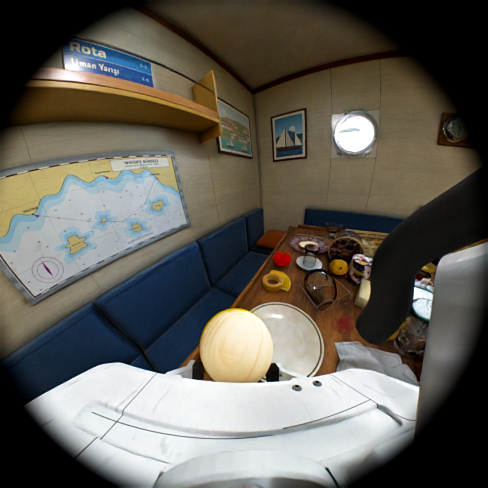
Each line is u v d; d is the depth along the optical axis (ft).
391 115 1.636
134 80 0.783
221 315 0.375
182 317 2.156
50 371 0.654
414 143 1.595
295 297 1.259
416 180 1.872
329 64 1.749
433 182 1.626
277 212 4.660
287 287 1.328
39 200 0.693
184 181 2.103
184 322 2.043
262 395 0.175
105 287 1.372
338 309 1.028
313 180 3.473
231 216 3.459
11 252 0.546
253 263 3.403
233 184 3.262
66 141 0.762
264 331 0.339
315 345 0.780
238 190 3.499
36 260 0.731
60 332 0.808
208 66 1.722
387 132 1.859
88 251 1.149
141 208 1.592
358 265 1.135
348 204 3.170
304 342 0.839
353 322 0.881
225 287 2.750
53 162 0.714
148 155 1.485
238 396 0.173
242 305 1.272
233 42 1.435
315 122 2.692
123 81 0.687
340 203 3.296
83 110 0.687
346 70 1.653
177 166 1.925
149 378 0.189
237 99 2.637
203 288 2.649
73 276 1.035
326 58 1.625
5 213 0.477
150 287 1.680
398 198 2.295
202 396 0.168
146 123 1.317
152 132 1.456
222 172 2.833
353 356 0.609
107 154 1.099
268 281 1.534
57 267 0.897
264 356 0.292
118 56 0.580
